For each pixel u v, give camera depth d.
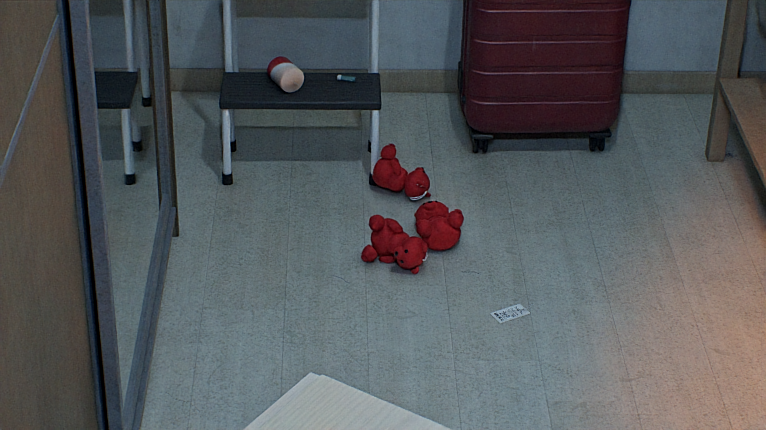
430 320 3.659
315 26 4.543
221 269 3.823
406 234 3.840
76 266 2.734
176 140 4.370
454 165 4.283
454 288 3.774
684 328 3.653
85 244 2.779
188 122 4.461
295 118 4.496
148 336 3.431
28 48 2.298
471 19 4.113
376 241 3.839
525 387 3.450
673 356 3.559
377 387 3.439
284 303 3.705
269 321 3.642
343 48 4.582
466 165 4.285
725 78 4.191
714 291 3.787
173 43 4.557
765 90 4.135
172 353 3.528
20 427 2.245
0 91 2.105
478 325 3.646
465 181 4.211
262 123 4.466
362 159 4.301
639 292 3.776
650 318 3.684
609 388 3.453
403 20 4.541
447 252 3.909
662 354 3.564
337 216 4.044
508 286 3.786
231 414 3.348
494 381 3.466
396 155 4.324
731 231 4.022
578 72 4.179
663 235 3.999
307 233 3.971
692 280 3.825
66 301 2.632
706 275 3.846
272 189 4.153
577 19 4.095
